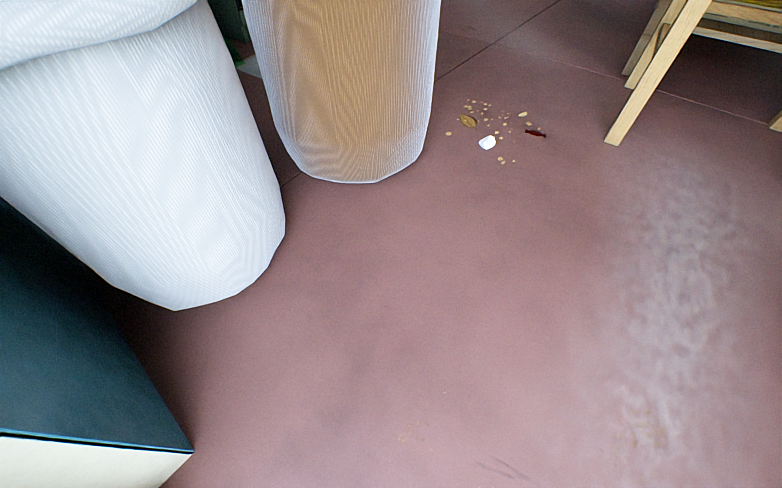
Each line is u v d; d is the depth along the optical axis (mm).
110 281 381
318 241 574
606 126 759
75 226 296
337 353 447
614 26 1212
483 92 882
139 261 347
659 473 330
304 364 439
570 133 744
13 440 182
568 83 905
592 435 360
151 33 235
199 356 451
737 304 449
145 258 346
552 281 497
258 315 489
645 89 598
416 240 564
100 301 499
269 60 472
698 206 579
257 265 478
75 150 239
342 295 504
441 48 1095
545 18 1283
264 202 433
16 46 169
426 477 348
